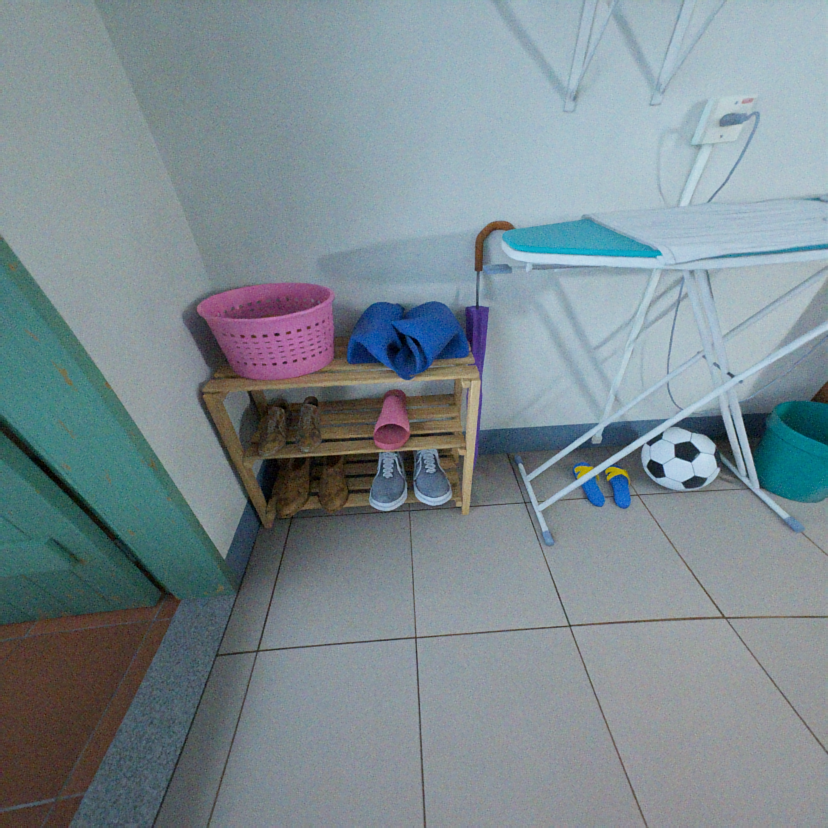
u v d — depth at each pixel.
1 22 0.543
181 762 0.781
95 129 0.667
